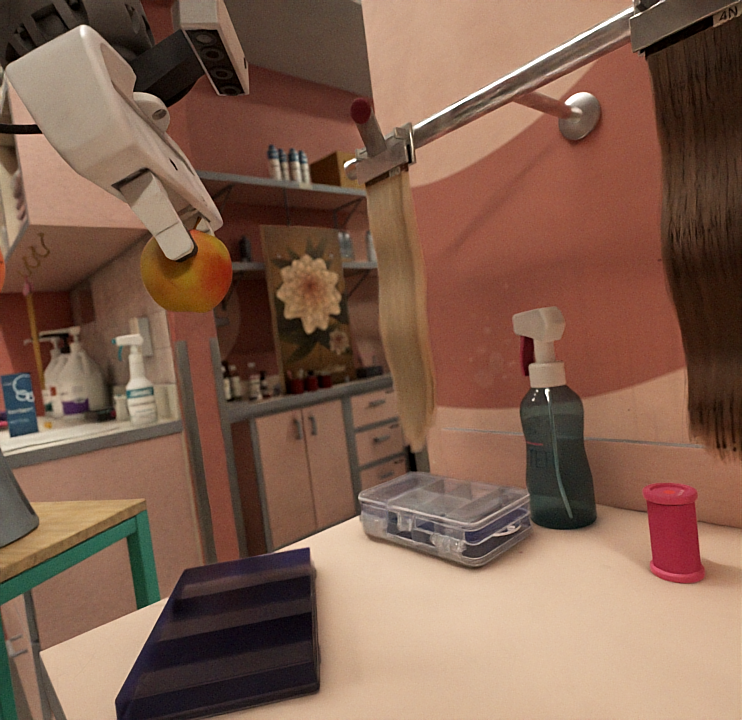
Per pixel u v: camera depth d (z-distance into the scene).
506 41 0.578
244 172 2.961
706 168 0.325
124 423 1.554
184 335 1.454
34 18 0.310
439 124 0.488
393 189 0.527
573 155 0.538
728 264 0.313
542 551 0.459
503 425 0.646
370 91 3.554
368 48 0.741
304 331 2.712
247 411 2.383
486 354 0.652
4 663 0.877
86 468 1.311
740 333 0.323
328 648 0.356
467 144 0.634
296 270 2.697
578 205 0.540
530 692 0.290
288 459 2.541
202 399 1.479
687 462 0.479
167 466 1.444
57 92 0.260
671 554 0.383
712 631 0.322
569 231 0.551
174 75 0.352
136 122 0.301
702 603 0.352
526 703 0.282
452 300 0.683
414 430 0.541
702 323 0.337
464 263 0.660
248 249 2.861
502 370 0.637
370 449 2.892
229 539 1.513
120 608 1.348
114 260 1.758
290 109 3.189
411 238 0.516
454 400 0.702
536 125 0.564
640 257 0.501
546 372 0.504
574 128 0.526
